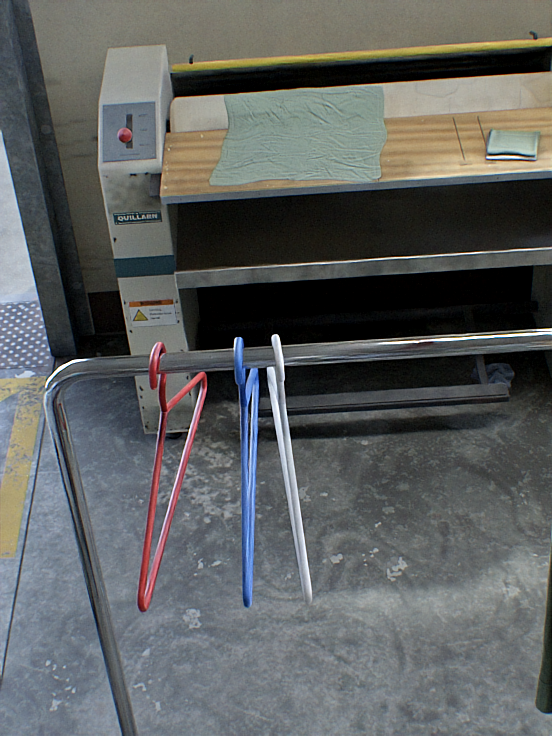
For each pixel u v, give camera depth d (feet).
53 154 12.287
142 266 10.955
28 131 11.771
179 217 11.378
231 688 10.071
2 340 13.695
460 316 12.875
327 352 4.888
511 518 11.259
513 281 13.352
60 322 13.157
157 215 10.638
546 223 11.038
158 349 4.904
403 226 11.123
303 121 10.696
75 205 12.678
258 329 12.923
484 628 10.359
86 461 12.172
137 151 10.373
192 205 11.453
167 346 11.512
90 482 11.949
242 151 10.417
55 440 5.133
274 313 13.547
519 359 12.906
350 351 4.885
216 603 10.739
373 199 11.376
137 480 11.929
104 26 11.506
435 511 11.382
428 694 9.909
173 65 10.896
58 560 11.226
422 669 10.092
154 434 12.401
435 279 13.314
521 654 10.140
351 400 11.785
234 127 10.709
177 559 11.145
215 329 12.910
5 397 12.970
